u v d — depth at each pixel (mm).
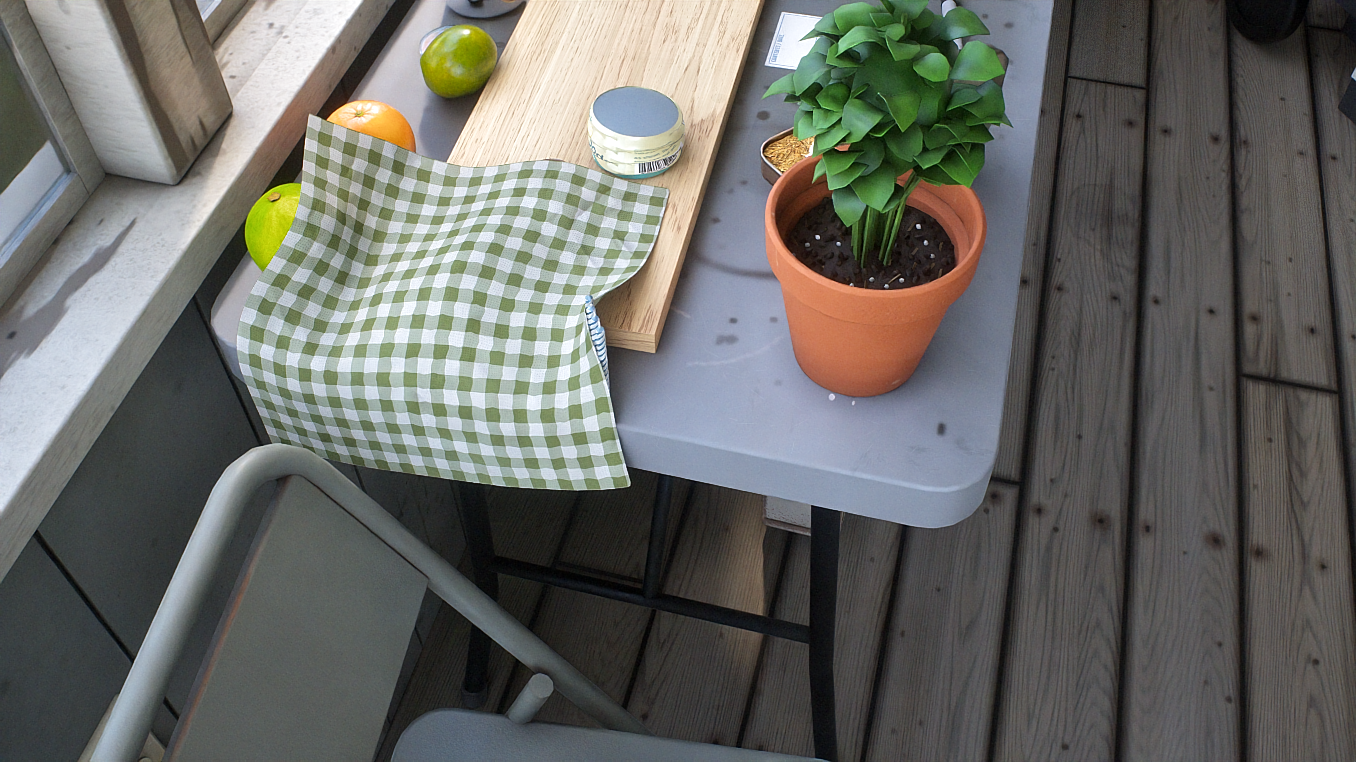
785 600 1548
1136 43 2241
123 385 797
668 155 901
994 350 828
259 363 842
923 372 817
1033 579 1560
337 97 1036
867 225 725
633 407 804
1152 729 1433
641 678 1486
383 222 880
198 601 690
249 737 705
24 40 778
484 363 815
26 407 753
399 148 897
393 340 824
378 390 827
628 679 1485
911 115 624
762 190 929
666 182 908
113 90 813
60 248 839
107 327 793
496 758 961
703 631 1523
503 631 916
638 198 895
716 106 961
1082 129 2094
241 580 730
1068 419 1715
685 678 1485
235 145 902
